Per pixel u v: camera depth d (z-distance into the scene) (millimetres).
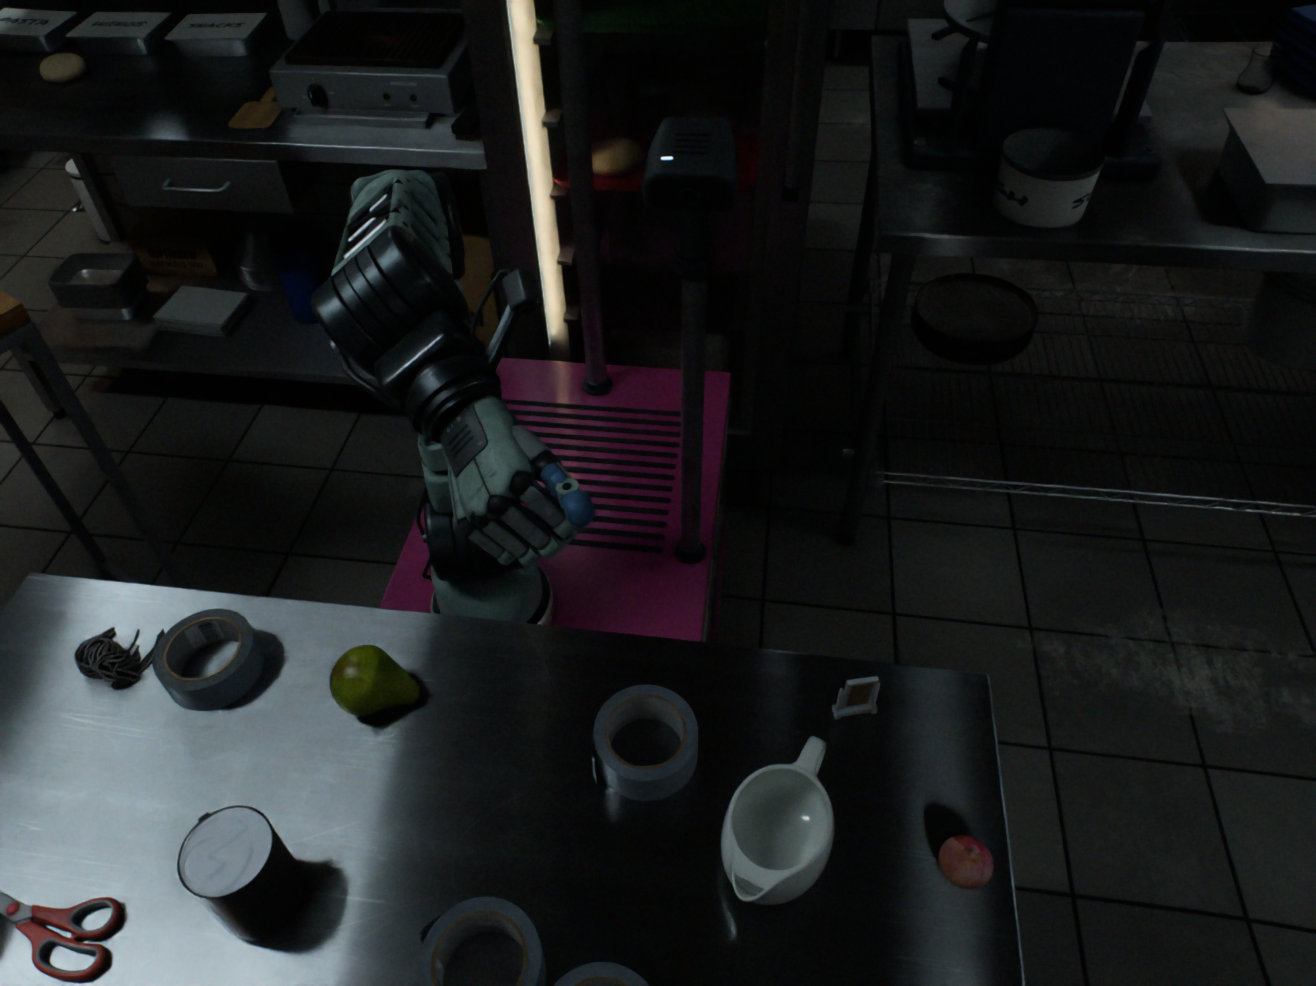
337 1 2433
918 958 888
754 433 2218
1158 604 2226
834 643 2190
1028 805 1913
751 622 2238
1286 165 1608
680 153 1007
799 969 886
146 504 2590
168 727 1089
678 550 1581
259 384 2915
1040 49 1650
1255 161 1621
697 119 1025
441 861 970
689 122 1024
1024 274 3124
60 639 1179
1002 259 3187
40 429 2817
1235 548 2329
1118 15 1594
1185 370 2773
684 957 898
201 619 1133
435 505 1289
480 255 2352
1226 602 2221
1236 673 2094
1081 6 1606
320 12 2263
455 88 2060
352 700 1039
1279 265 1638
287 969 906
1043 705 2064
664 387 1875
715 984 881
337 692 1044
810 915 918
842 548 2378
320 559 2430
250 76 2275
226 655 1152
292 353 2605
